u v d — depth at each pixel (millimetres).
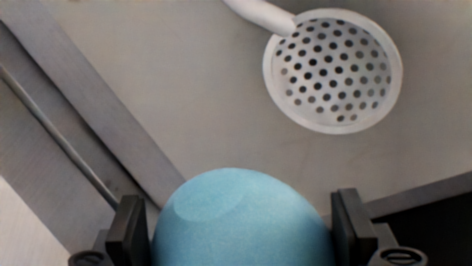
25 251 414
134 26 387
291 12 343
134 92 412
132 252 216
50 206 423
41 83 450
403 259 190
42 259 417
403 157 360
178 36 378
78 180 446
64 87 452
